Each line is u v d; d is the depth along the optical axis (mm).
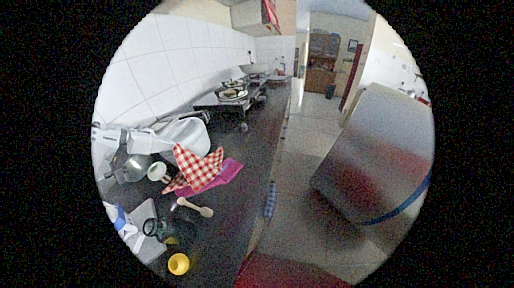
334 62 2722
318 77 3014
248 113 538
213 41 604
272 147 350
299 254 593
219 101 465
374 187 323
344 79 2740
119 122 237
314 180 641
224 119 507
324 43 2327
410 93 750
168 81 413
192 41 453
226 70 861
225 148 355
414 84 749
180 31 357
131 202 184
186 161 236
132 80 248
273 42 1205
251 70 690
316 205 889
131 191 210
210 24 511
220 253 140
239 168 284
